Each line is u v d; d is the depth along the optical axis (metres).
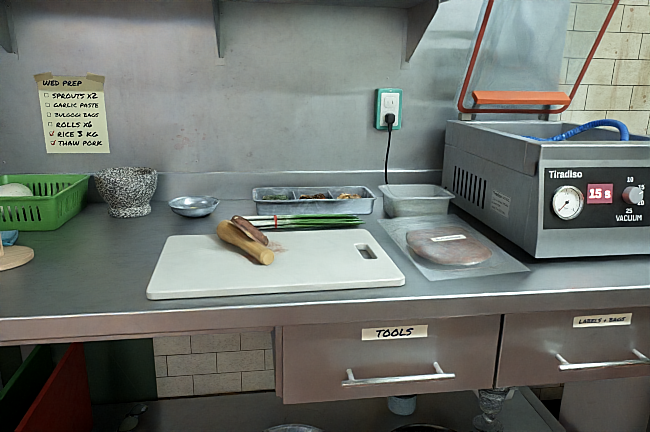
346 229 1.197
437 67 1.442
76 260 0.974
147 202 1.281
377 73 1.422
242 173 1.425
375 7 1.372
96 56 1.304
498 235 1.175
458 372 0.925
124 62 1.317
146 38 1.309
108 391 1.571
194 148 1.404
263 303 0.811
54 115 1.327
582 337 0.945
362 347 0.880
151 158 1.394
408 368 0.907
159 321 0.788
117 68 1.319
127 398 1.587
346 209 1.310
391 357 0.895
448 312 0.861
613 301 0.906
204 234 1.141
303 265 0.932
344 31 1.377
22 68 1.286
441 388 0.929
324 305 0.823
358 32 1.384
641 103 1.569
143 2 1.285
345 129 1.452
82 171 1.377
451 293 0.862
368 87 1.429
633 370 0.985
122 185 1.202
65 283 0.871
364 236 1.101
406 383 0.915
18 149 1.337
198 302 0.810
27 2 1.247
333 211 1.307
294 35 1.361
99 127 1.351
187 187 1.413
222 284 0.843
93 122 1.346
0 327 0.753
